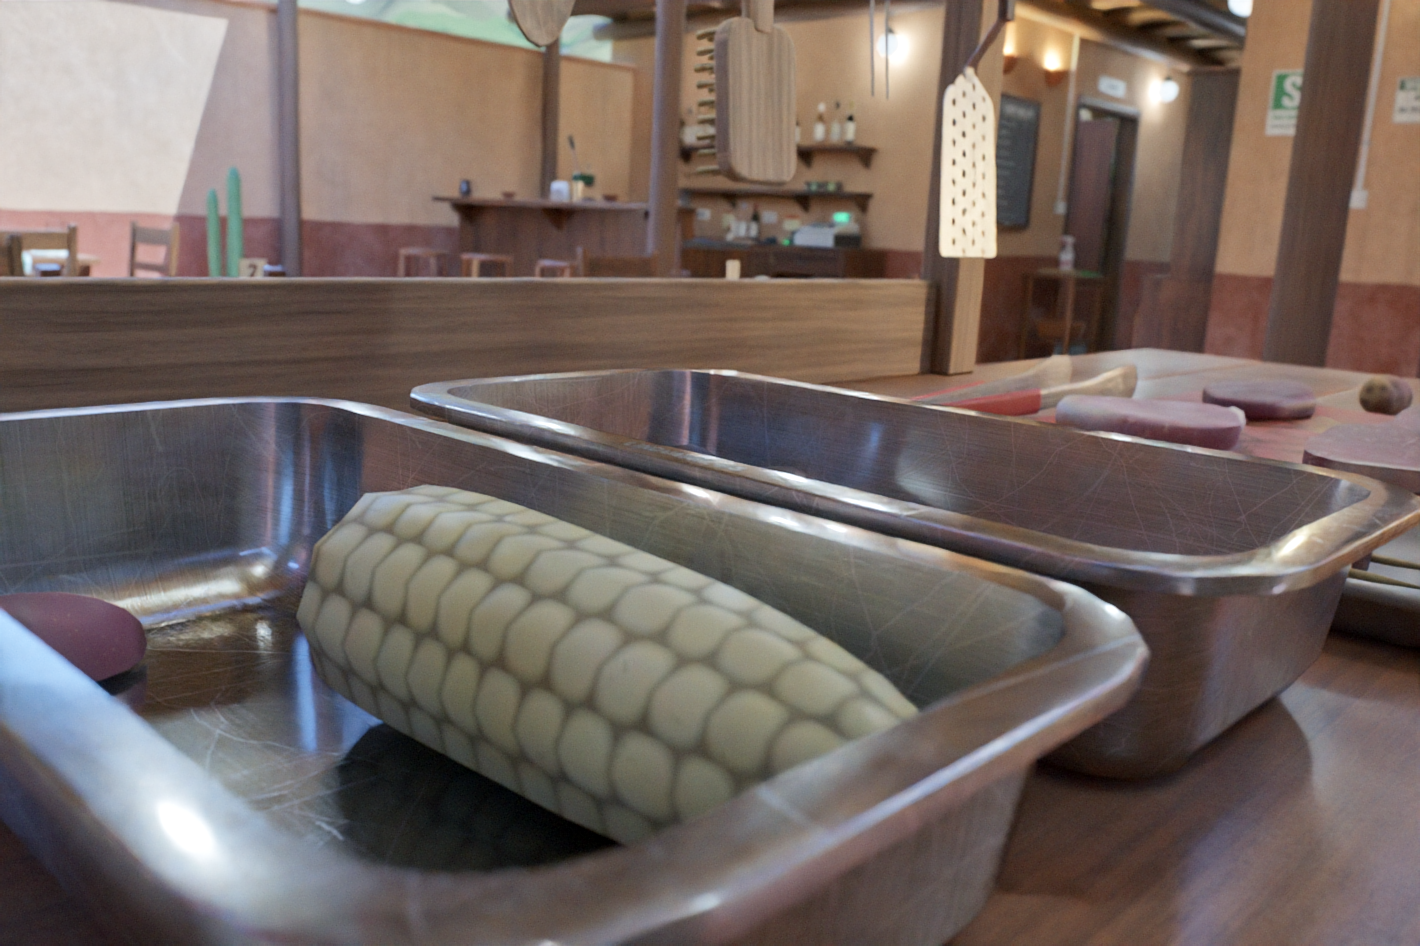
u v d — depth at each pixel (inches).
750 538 10.79
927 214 44.90
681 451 13.75
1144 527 16.01
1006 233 329.15
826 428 19.66
